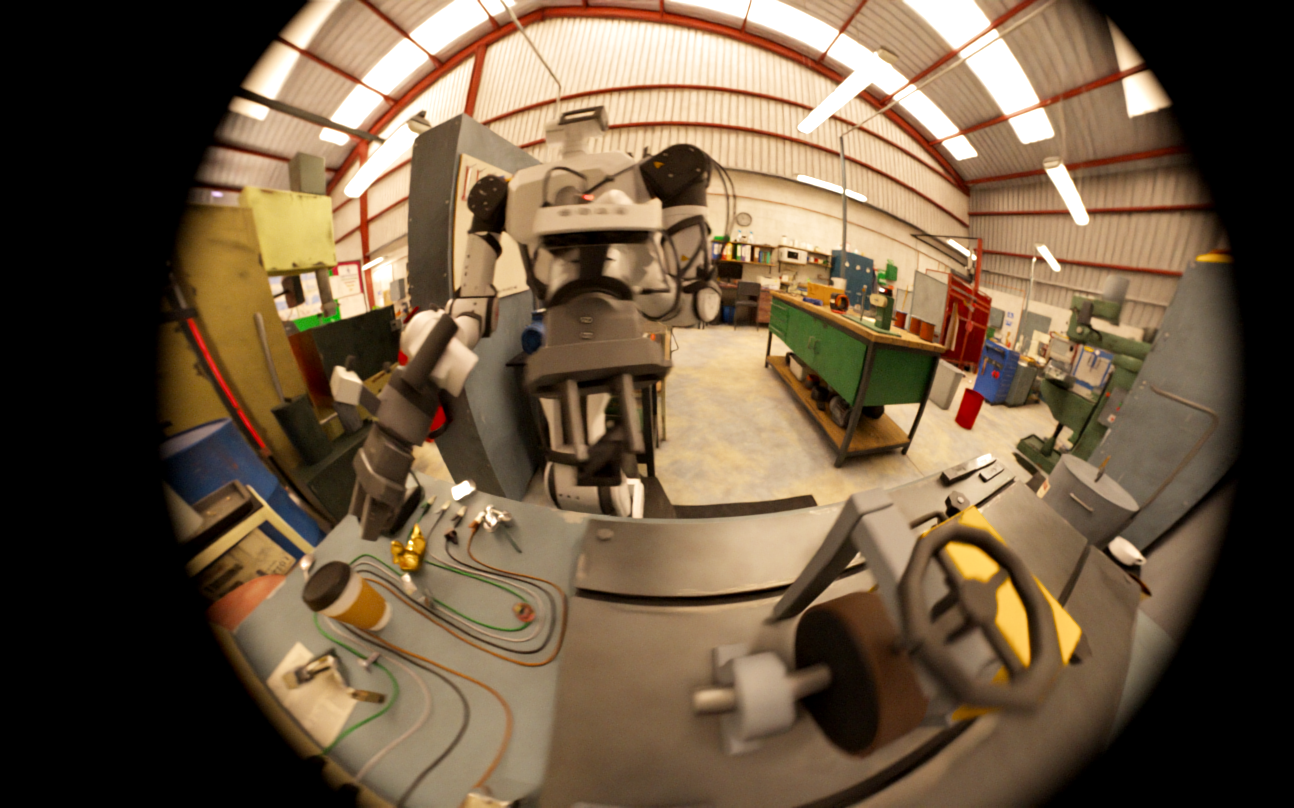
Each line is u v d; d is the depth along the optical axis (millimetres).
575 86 2772
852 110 3297
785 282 4730
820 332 1798
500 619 174
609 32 2059
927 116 2529
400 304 4143
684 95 3263
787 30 1922
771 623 204
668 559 291
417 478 327
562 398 205
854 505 135
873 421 1813
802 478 1491
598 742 69
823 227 4775
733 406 2268
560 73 2486
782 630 194
